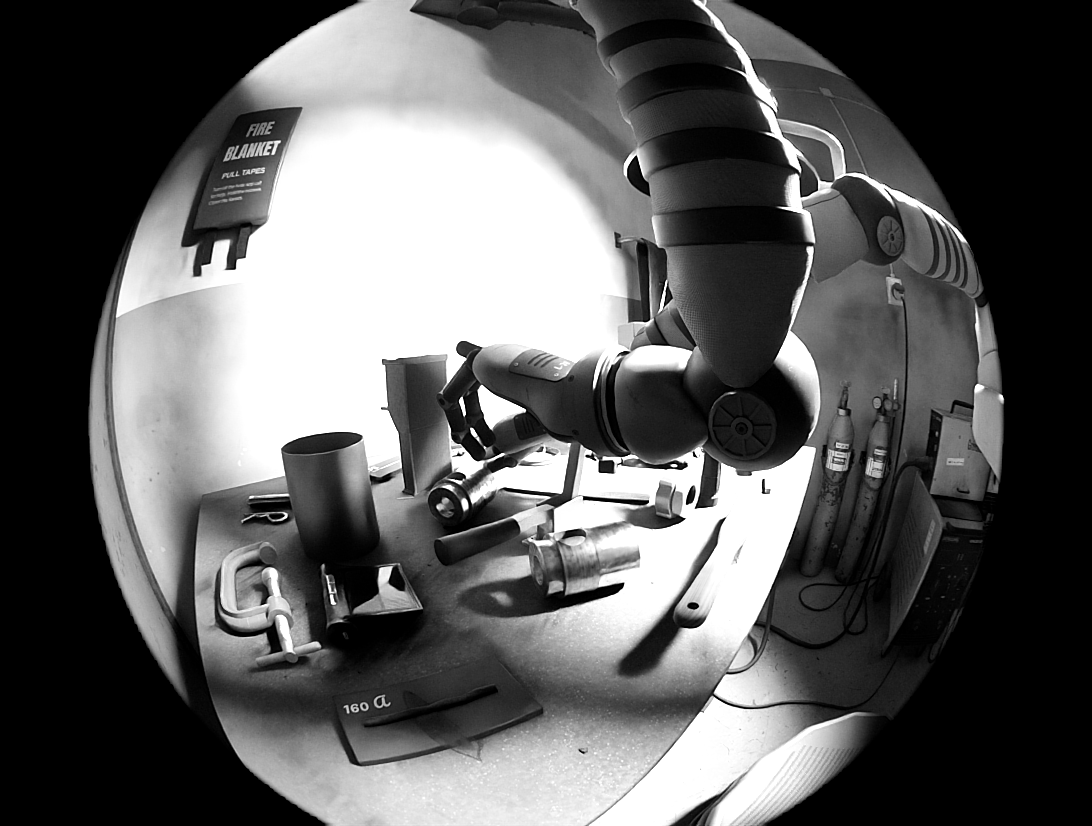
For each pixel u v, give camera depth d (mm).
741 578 298
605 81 1112
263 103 317
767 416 142
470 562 356
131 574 187
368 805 77
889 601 962
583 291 1155
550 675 210
